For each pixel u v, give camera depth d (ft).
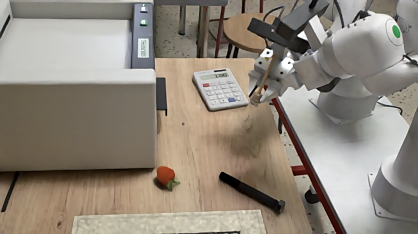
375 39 2.194
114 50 3.101
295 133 3.838
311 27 2.456
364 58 2.259
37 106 2.620
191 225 2.701
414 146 2.918
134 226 2.670
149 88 2.617
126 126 2.775
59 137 2.778
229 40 6.353
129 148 2.889
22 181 2.903
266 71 2.942
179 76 3.927
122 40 3.210
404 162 3.025
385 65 2.226
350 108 3.894
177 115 3.514
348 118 3.962
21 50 3.028
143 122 2.768
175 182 2.948
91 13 3.404
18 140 2.762
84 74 2.601
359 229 3.078
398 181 3.097
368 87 2.332
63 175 2.964
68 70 2.622
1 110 2.613
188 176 3.025
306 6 2.504
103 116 2.710
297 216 2.818
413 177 3.021
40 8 3.341
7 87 2.521
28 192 2.837
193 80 3.879
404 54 2.261
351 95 3.863
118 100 2.648
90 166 2.953
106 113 2.699
